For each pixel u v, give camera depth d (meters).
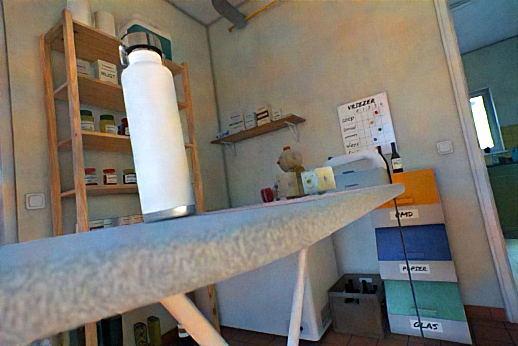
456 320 1.444
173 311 0.267
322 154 2.203
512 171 3.776
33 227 1.394
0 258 0.130
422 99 1.822
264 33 2.516
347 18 2.099
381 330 1.561
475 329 1.542
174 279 0.123
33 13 1.573
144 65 0.380
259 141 2.536
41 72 1.548
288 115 2.167
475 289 1.664
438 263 1.492
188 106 2.016
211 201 2.512
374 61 1.990
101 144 1.595
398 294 1.626
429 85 1.801
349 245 2.079
